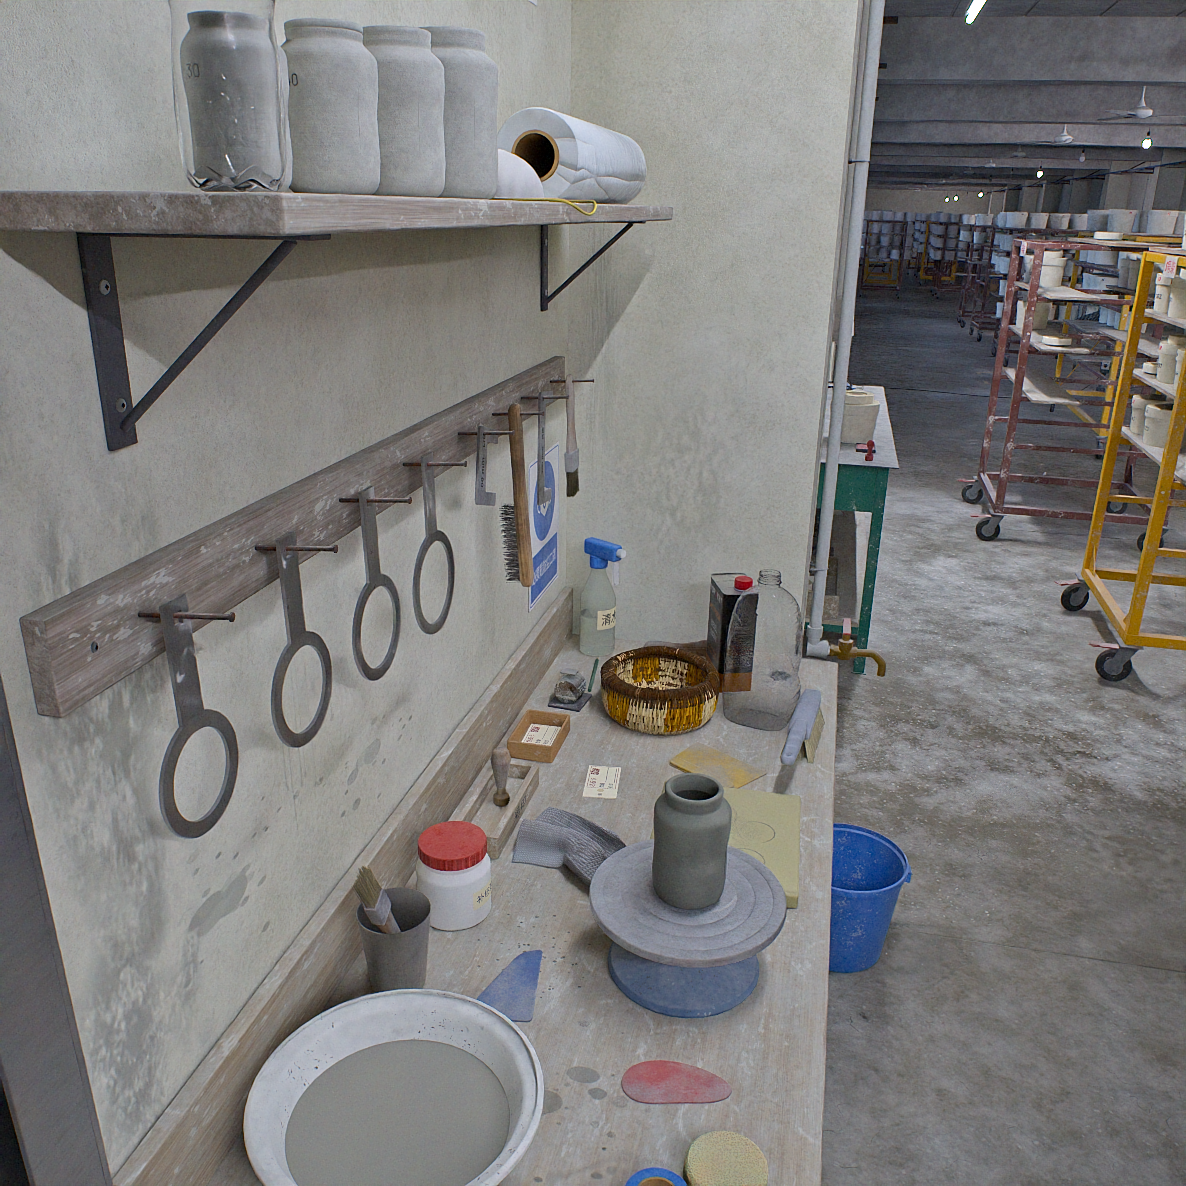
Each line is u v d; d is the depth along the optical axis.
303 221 0.559
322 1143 0.889
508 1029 0.976
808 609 3.827
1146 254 3.948
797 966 1.181
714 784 1.108
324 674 0.959
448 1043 0.999
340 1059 0.977
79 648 0.678
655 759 1.622
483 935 1.222
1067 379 5.763
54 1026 0.592
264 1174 0.815
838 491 3.624
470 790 1.525
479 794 1.455
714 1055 1.053
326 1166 0.867
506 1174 0.826
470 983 1.145
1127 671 3.771
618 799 1.510
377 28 0.834
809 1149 0.948
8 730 0.536
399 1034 1.002
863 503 3.619
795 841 1.379
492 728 1.612
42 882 0.571
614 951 1.181
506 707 1.677
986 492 5.690
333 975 1.118
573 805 1.492
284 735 0.892
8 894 0.547
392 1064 0.974
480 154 0.982
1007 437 5.219
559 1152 0.940
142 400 0.705
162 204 0.550
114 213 0.558
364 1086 0.949
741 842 1.375
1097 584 4.231
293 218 0.548
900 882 2.239
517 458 1.466
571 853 1.359
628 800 1.508
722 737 1.693
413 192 0.878
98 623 0.694
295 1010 1.036
